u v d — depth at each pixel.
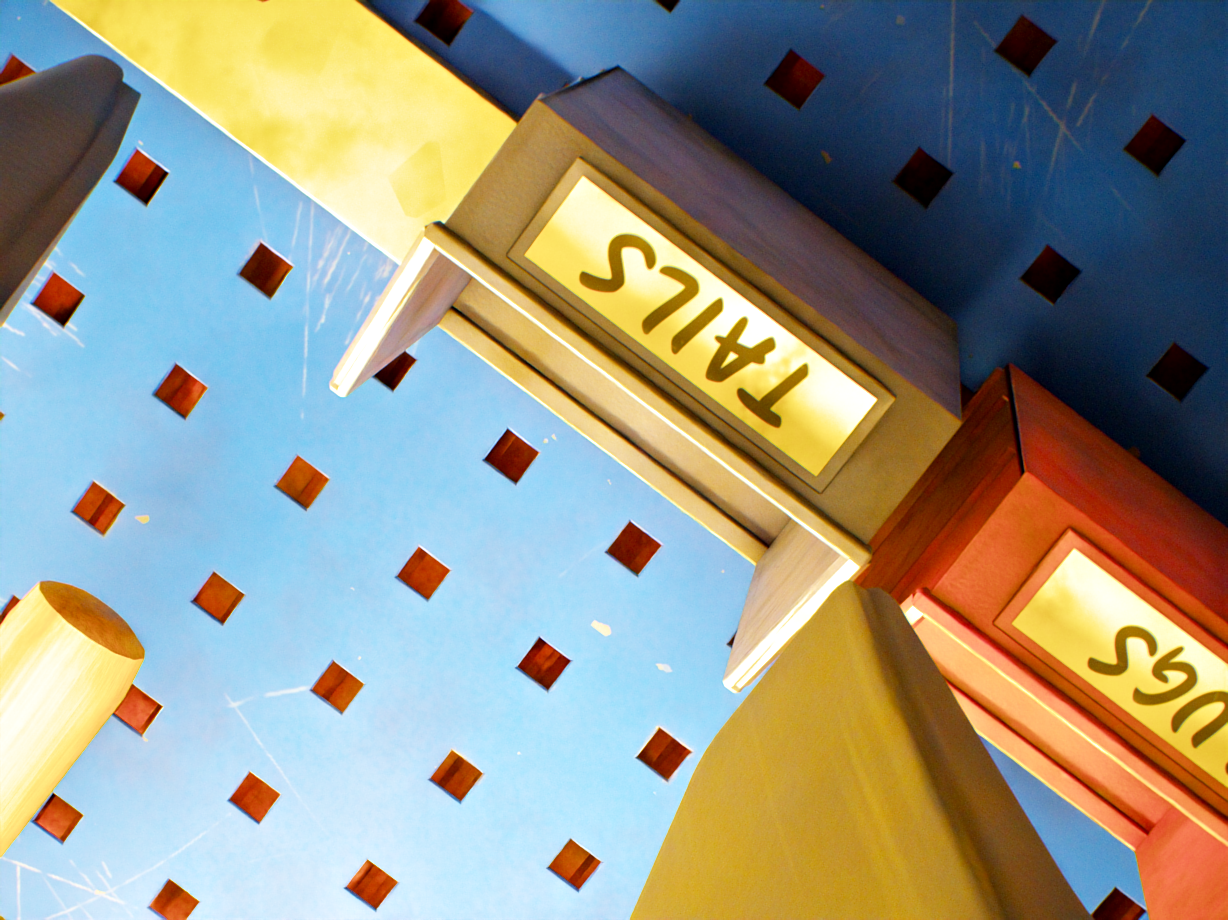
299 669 0.800
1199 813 0.597
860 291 0.665
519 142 0.588
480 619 0.788
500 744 0.796
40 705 0.754
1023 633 0.596
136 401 0.786
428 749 0.800
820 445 0.592
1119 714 0.597
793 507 0.593
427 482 0.780
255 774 0.810
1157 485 0.721
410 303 0.620
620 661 0.785
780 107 0.739
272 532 0.790
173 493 0.792
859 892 0.126
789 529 0.740
